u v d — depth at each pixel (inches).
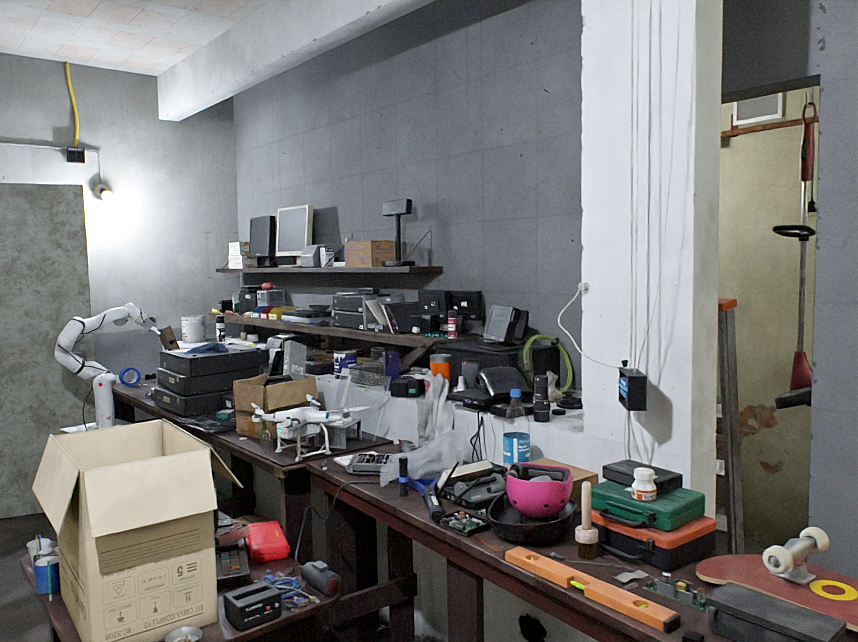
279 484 145.14
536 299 118.81
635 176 77.12
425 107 138.03
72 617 76.94
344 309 146.44
